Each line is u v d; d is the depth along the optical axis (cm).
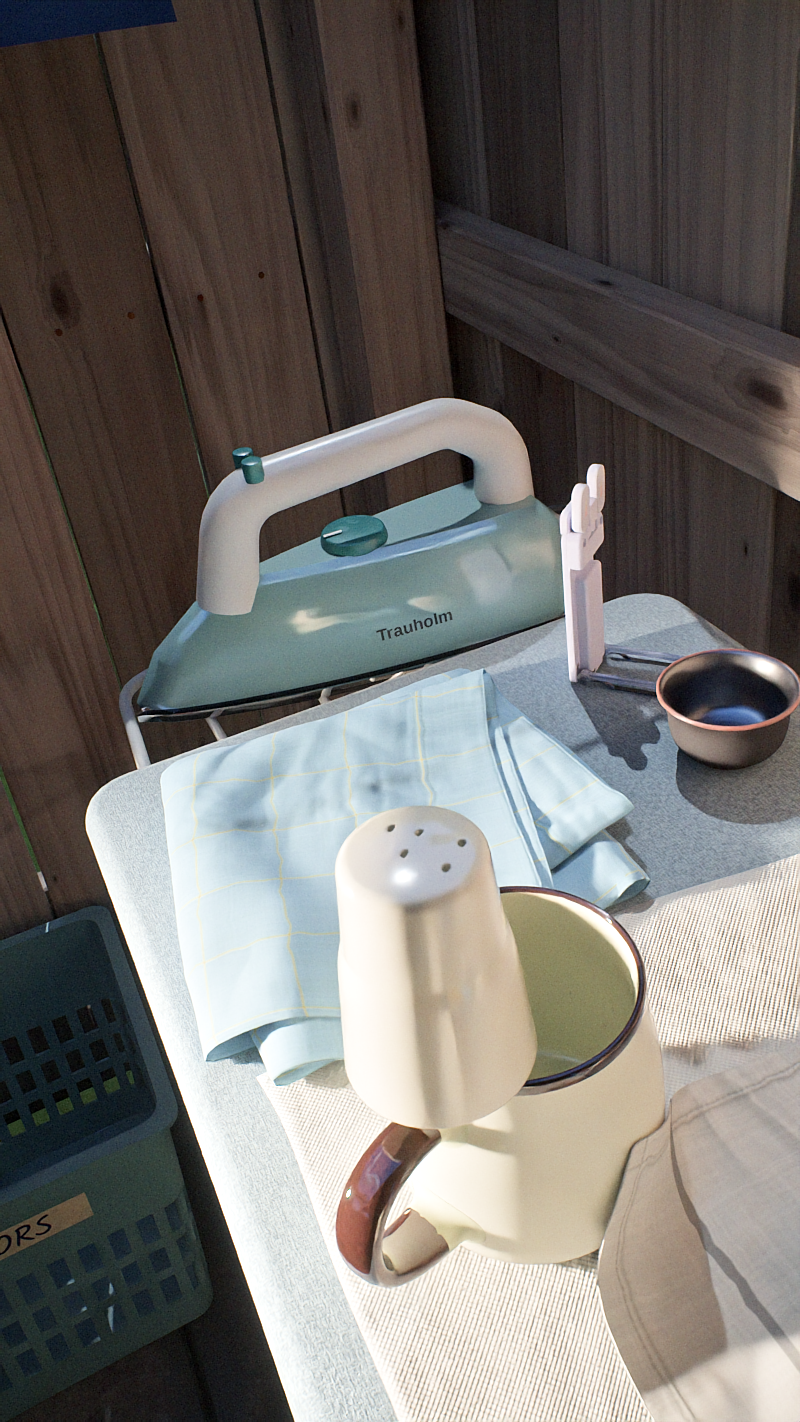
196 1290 134.5
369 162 112.0
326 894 56.0
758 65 77.7
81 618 130.9
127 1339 133.3
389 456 72.8
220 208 117.7
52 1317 139.1
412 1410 39.3
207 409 126.0
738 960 52.3
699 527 99.8
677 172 88.1
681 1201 43.3
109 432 123.1
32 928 143.1
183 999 54.4
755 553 93.9
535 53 100.1
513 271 106.6
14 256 112.5
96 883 147.4
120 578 130.7
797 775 61.7
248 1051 51.5
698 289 90.0
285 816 61.1
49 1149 156.2
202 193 116.5
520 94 104.1
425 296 120.0
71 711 135.5
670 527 103.8
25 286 114.0
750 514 92.9
